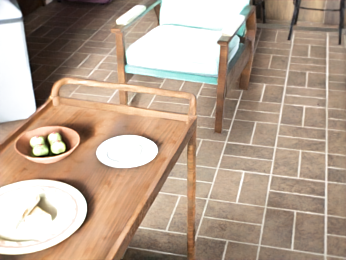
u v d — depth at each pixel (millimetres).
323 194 2603
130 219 1212
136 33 4570
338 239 2327
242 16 3087
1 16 2949
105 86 1729
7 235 1193
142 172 1410
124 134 1580
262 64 3967
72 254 1149
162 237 2353
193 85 3674
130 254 2264
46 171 1420
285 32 4543
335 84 3658
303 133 3103
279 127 3166
